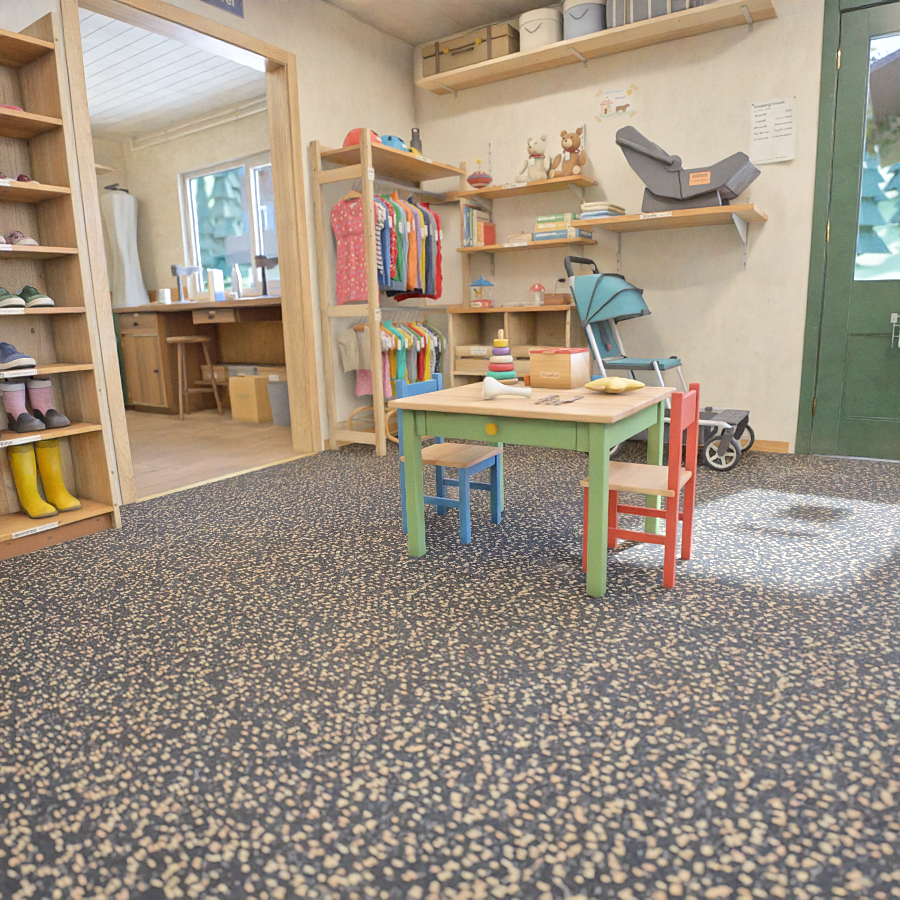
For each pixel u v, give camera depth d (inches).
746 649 55.46
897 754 41.37
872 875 32.38
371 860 34.79
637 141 117.28
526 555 78.95
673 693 49.48
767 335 127.20
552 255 148.69
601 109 135.97
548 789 39.82
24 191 80.46
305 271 134.62
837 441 124.03
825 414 124.28
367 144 123.78
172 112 199.73
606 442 63.45
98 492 94.17
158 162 220.15
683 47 124.93
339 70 137.60
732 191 119.14
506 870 33.91
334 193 140.12
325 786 40.59
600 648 56.59
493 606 65.45
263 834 36.73
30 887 33.01
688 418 68.64
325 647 58.13
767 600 64.63
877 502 95.23
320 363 141.56
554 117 141.96
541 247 145.70
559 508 97.37
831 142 114.39
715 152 125.72
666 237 134.10
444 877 33.58
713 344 133.19
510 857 34.76
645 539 68.82
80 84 92.80
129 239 220.00
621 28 120.70
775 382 128.08
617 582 70.28
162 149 217.67
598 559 65.79
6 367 80.99
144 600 68.78
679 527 87.28
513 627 60.93
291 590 70.59
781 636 57.41
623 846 35.20
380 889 32.93
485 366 148.01
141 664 55.73
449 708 48.56
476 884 33.10
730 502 97.69
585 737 44.69
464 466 80.74
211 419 195.37
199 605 67.32
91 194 96.04
